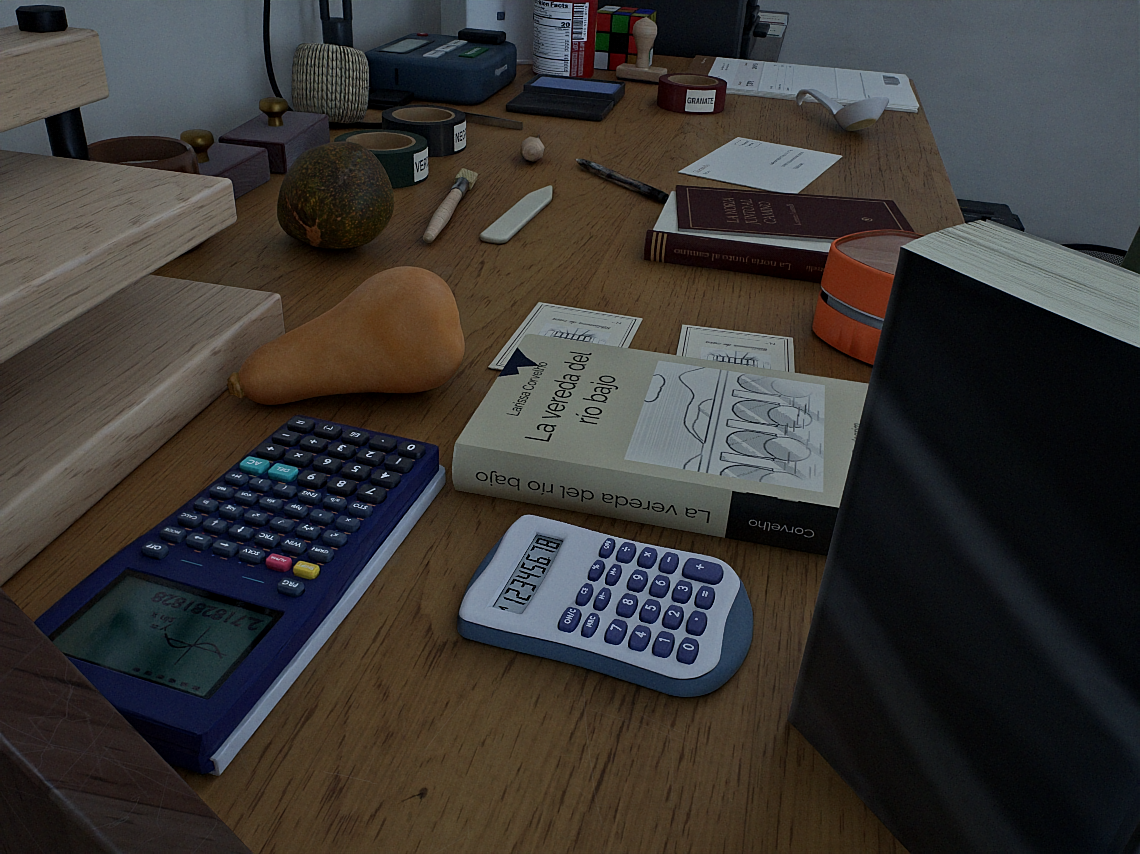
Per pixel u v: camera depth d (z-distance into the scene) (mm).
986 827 271
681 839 299
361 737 326
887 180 934
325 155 653
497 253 715
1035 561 239
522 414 465
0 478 391
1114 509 219
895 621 285
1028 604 243
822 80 1307
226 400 512
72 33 494
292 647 337
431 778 314
